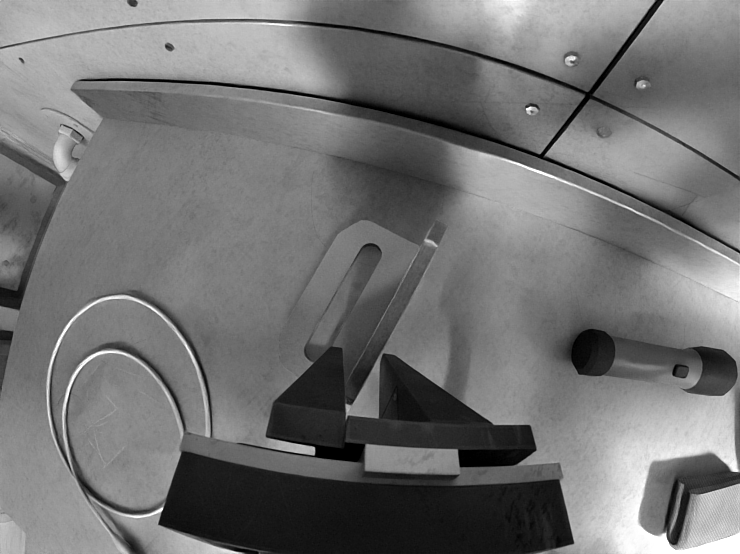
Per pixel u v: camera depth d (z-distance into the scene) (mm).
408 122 209
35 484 215
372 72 186
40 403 235
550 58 131
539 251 248
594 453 209
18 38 188
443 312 242
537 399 223
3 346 604
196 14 161
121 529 207
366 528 57
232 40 182
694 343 221
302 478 64
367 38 160
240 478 61
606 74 124
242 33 174
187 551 204
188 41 188
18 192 594
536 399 223
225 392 235
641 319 231
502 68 150
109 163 291
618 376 202
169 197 275
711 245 180
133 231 270
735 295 216
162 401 235
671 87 108
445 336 238
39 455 223
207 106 242
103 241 270
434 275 248
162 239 266
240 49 190
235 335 245
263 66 204
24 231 642
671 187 169
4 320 573
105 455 224
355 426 72
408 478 67
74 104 321
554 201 223
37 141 543
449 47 151
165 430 229
